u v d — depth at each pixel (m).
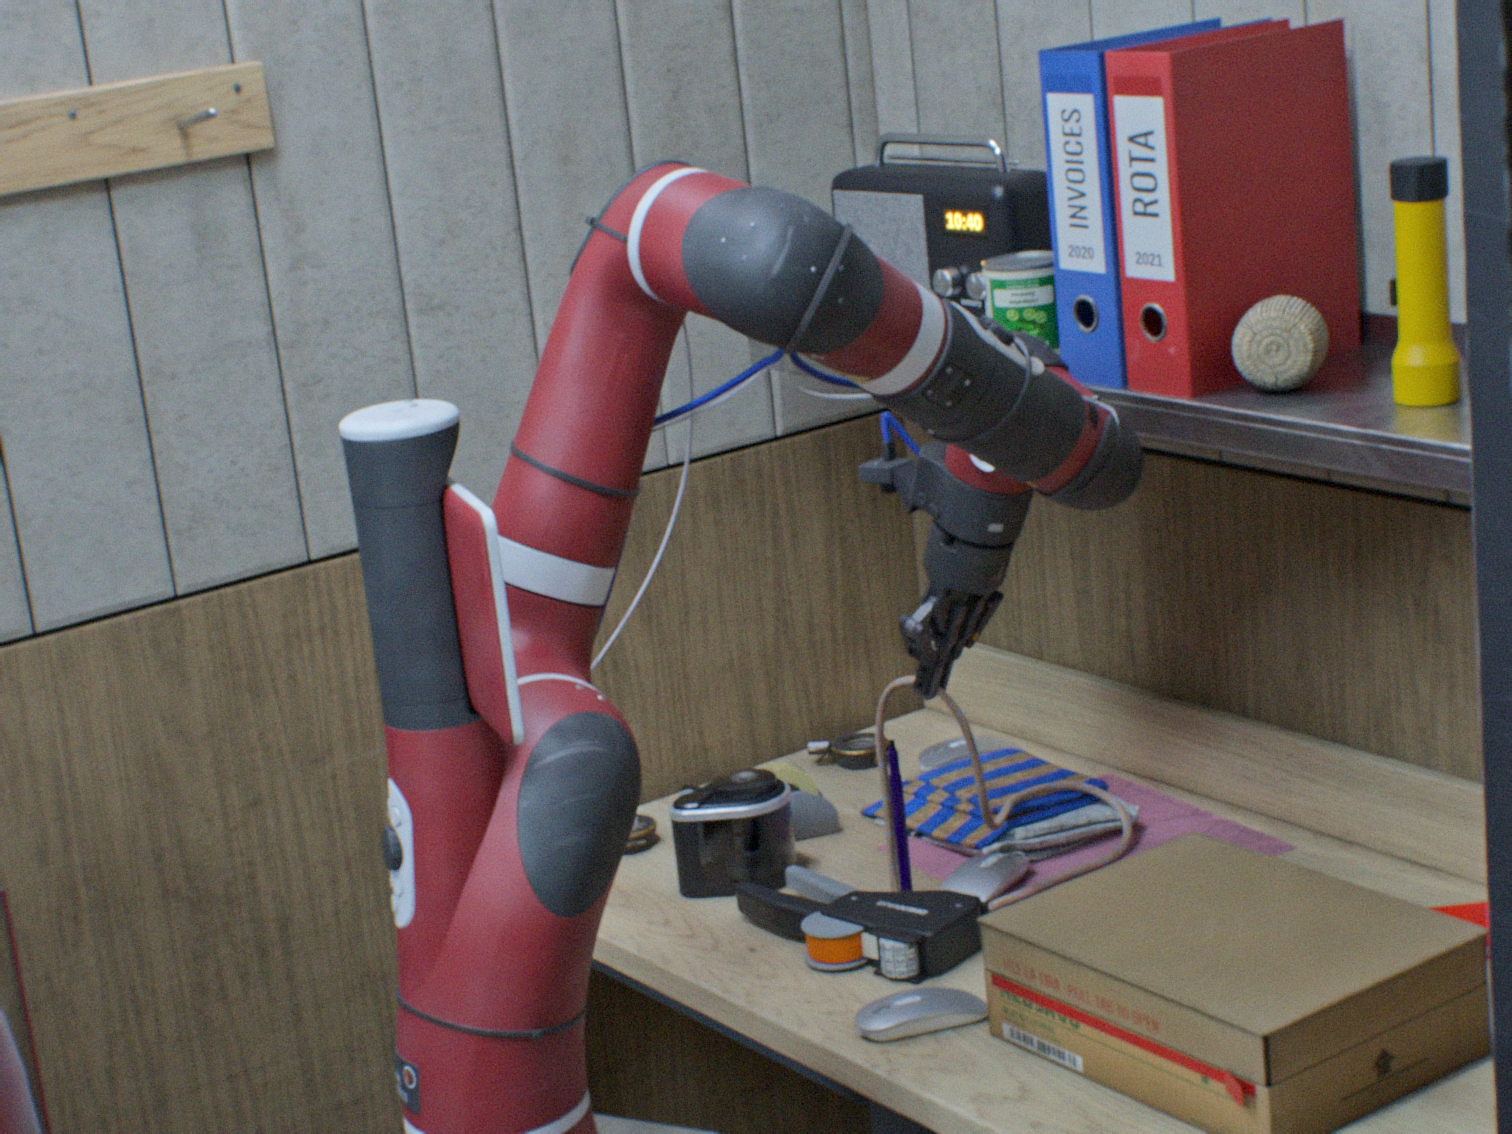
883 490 2.502
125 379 2.557
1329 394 2.326
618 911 2.669
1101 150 2.378
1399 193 2.216
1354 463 2.216
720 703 3.010
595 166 2.811
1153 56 2.300
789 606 3.043
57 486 2.535
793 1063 2.458
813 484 3.036
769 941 2.561
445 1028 1.971
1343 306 2.468
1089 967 2.190
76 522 2.551
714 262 1.997
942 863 2.697
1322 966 2.136
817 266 1.982
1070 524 2.902
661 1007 3.030
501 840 1.952
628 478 2.143
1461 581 2.480
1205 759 2.780
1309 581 2.636
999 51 2.821
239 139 2.564
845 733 3.118
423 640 1.916
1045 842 2.671
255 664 2.679
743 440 2.973
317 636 2.713
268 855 2.721
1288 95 2.383
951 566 2.435
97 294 2.528
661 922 2.631
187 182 2.561
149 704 2.622
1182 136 2.310
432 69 2.687
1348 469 2.223
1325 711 2.660
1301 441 2.258
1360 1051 2.105
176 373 2.585
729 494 2.972
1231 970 2.145
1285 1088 2.062
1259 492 2.662
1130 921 2.257
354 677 2.744
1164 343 2.372
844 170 2.992
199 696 2.651
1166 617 2.814
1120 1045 2.181
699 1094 3.080
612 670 2.921
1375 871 2.570
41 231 2.488
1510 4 1.174
